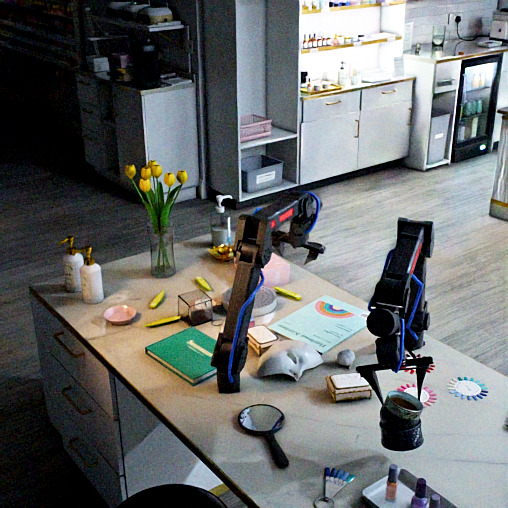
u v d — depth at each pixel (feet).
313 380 6.409
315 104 17.241
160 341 6.901
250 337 6.835
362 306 7.610
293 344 6.637
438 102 19.793
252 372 6.534
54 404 9.540
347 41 18.042
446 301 12.981
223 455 5.531
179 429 5.821
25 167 20.331
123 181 18.165
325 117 17.568
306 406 6.070
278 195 17.772
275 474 5.335
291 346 6.600
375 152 19.024
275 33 16.995
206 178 17.714
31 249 15.265
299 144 17.445
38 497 8.707
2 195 18.285
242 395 6.222
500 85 20.263
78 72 18.424
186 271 8.418
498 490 5.158
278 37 16.946
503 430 5.756
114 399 7.151
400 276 5.507
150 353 6.785
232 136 16.468
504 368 11.046
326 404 6.092
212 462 5.469
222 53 15.947
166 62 17.643
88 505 8.577
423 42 20.571
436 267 14.236
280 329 7.172
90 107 18.471
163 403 6.134
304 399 6.159
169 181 7.776
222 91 16.326
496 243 15.234
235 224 16.361
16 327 12.348
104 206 17.493
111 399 7.130
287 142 17.690
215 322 7.349
